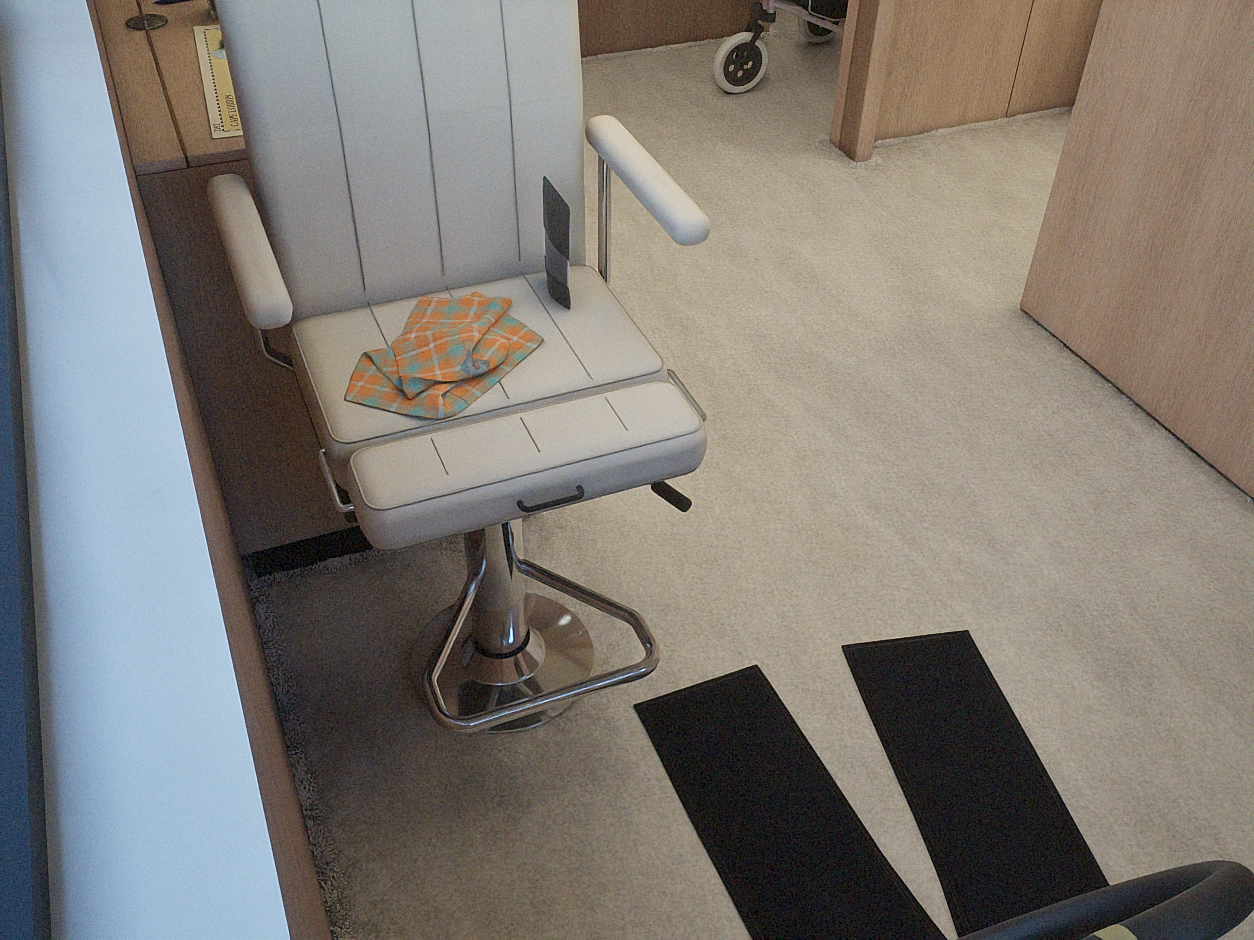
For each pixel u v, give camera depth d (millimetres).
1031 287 2987
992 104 3876
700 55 4301
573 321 1754
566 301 1769
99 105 1167
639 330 1755
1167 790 1965
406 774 1959
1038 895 1814
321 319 1746
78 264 945
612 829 1888
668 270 3176
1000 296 3105
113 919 530
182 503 736
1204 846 1888
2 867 518
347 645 2166
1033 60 3832
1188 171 2453
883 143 3781
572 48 1694
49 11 1300
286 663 2132
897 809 1926
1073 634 2219
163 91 1910
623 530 2409
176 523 722
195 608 670
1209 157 2397
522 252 1843
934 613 2252
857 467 2572
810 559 2356
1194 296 2515
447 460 1503
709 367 2843
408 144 1671
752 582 2305
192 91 1912
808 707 2078
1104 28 2571
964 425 2690
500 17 1631
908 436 2657
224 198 1597
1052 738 2039
